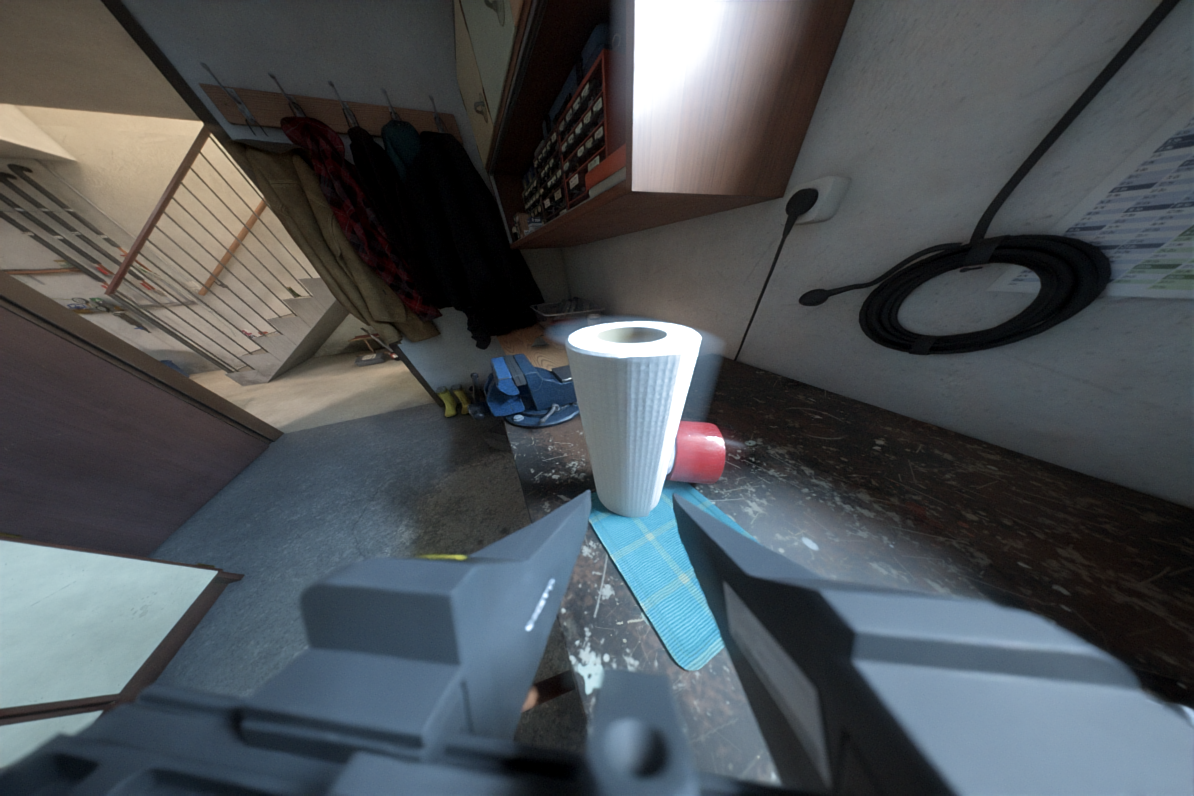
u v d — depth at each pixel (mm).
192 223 2202
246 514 1055
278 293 2695
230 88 765
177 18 684
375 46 821
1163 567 206
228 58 744
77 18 894
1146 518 242
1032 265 268
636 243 842
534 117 658
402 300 1201
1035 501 264
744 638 54
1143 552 216
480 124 812
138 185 1992
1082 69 221
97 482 873
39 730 462
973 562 217
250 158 833
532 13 383
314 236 977
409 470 1238
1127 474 275
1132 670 159
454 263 1116
